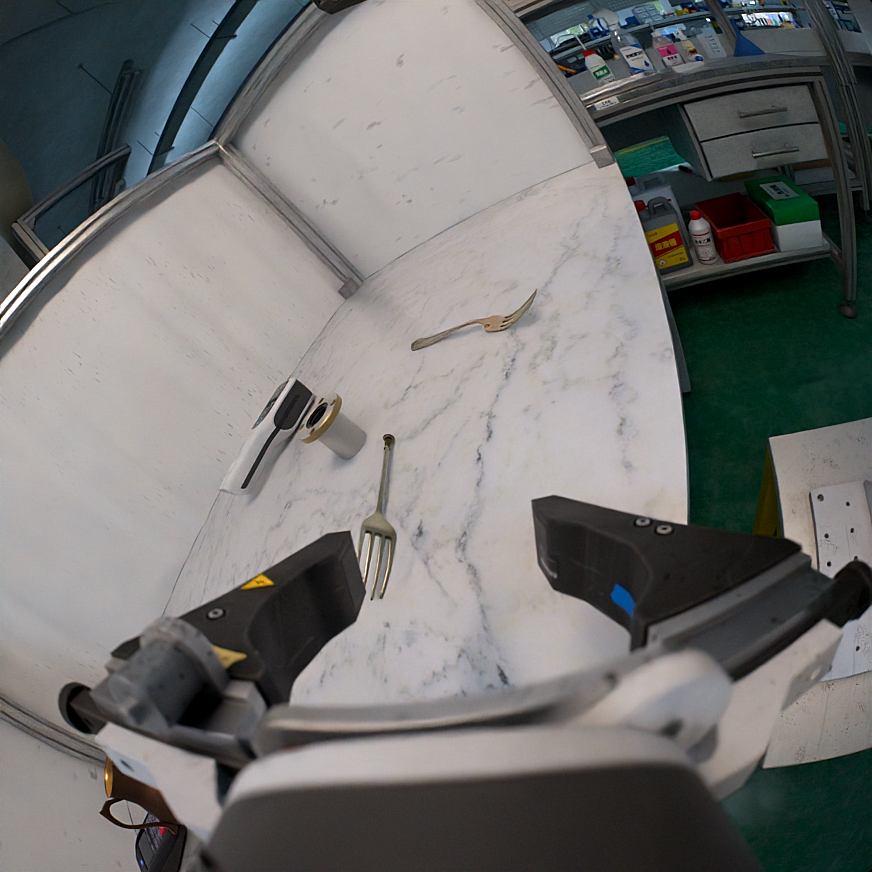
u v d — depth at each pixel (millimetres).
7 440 345
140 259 571
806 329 686
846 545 180
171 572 582
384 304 701
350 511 341
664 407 196
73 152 1262
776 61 198
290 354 860
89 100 934
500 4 301
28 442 382
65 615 380
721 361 878
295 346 875
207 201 690
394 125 609
